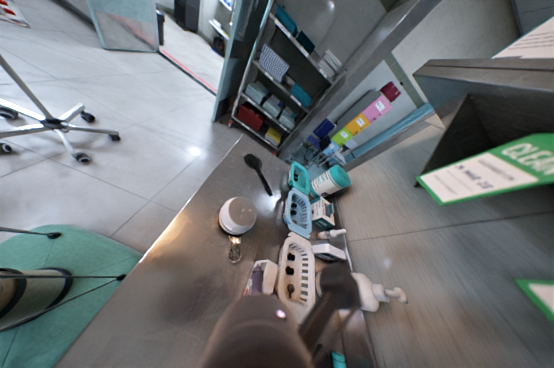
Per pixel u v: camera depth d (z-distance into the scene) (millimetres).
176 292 205
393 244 338
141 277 193
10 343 389
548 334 165
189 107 1634
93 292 509
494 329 192
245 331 72
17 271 346
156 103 1376
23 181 652
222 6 2807
